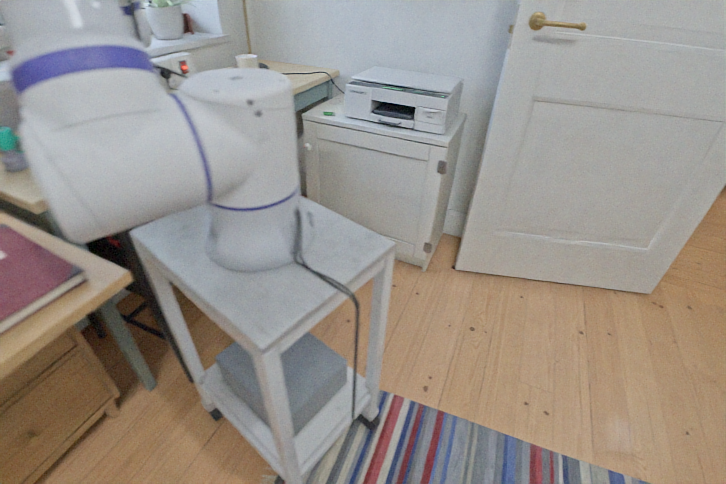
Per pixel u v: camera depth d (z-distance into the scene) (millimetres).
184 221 711
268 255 589
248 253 580
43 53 361
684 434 1088
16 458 792
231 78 506
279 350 518
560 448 1054
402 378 1232
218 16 1550
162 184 439
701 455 1035
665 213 1371
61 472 944
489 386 1217
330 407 914
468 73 1482
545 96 1190
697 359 1319
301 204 643
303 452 823
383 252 656
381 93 1325
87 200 393
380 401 1159
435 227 1583
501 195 1428
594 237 1481
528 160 1334
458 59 1469
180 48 1393
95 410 970
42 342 448
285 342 522
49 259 530
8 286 481
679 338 1400
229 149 476
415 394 1186
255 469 985
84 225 407
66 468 953
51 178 368
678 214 1352
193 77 508
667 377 1255
